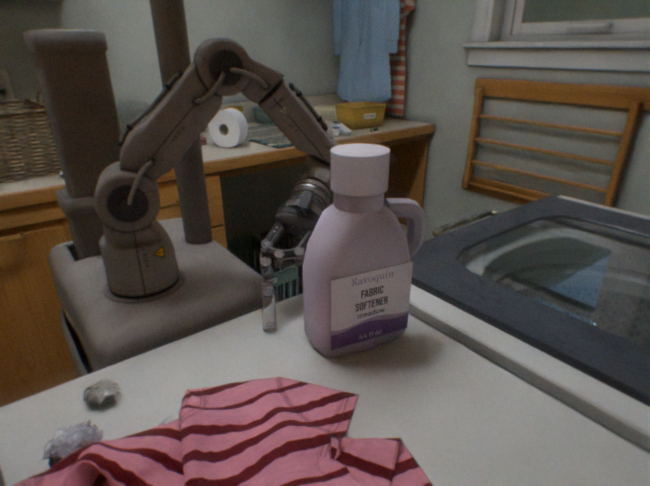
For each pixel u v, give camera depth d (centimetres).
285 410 48.3
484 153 204.1
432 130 220.9
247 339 61.4
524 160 190.0
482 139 198.6
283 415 47.0
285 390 52.1
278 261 64.4
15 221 129.5
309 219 66.2
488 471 42.5
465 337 62.7
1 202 125.2
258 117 226.1
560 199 110.1
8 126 131.5
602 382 53.8
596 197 171.3
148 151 62.8
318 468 41.8
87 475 39.0
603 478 41.8
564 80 169.6
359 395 51.6
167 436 43.9
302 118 69.1
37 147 138.3
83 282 74.5
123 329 62.9
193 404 48.1
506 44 179.9
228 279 74.5
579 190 175.5
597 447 44.9
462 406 49.9
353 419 48.4
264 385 52.7
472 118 198.7
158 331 64.3
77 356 77.4
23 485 39.4
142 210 64.3
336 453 43.2
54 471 41.0
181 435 43.5
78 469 38.4
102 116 77.4
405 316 59.1
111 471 38.6
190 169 81.3
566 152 175.7
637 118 152.6
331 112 233.2
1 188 130.9
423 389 52.4
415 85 225.0
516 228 95.0
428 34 211.4
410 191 243.4
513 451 44.5
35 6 166.7
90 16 177.5
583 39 167.9
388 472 41.8
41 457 44.5
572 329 61.4
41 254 136.5
